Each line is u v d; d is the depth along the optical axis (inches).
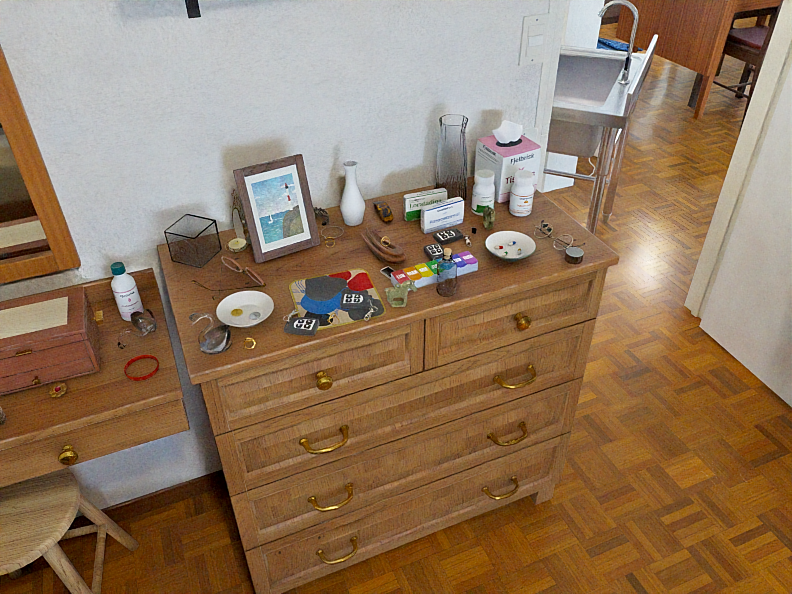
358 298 51.25
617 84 99.79
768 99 83.65
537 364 61.33
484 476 68.89
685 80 187.40
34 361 50.00
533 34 62.44
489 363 58.51
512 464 69.80
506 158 60.99
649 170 144.58
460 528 75.63
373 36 56.84
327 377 50.00
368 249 57.65
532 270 54.82
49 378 51.30
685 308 106.62
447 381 57.87
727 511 77.01
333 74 57.32
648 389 92.53
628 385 93.19
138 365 53.27
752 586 69.88
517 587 70.03
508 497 72.84
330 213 62.62
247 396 49.37
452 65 61.33
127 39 49.59
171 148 55.41
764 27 161.88
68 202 54.60
